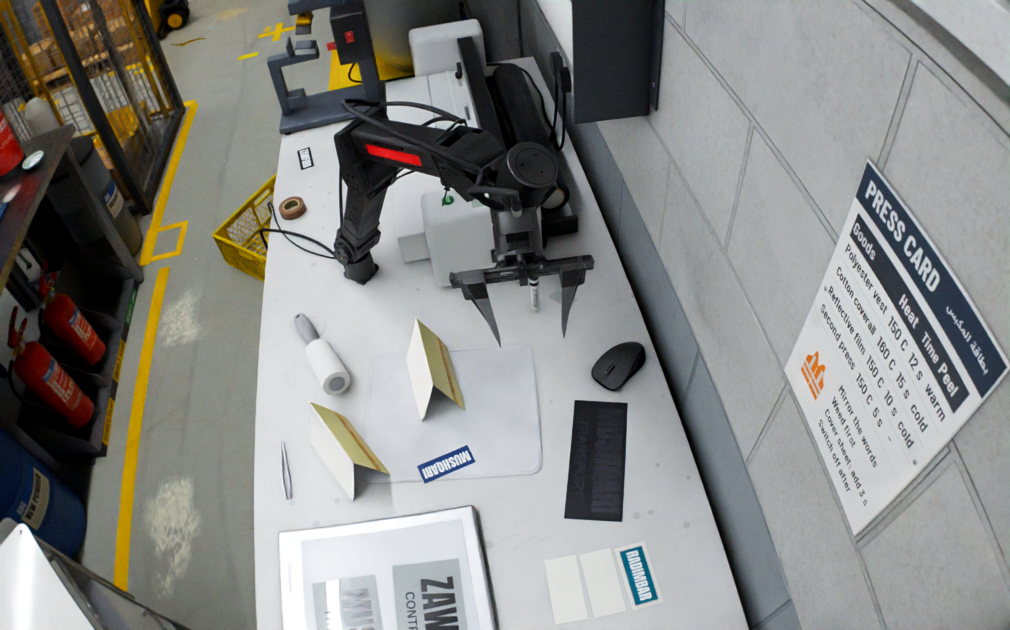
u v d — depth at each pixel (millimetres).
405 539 961
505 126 1567
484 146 808
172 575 1824
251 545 1893
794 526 712
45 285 2027
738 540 915
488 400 1131
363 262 1288
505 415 1110
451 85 1617
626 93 967
